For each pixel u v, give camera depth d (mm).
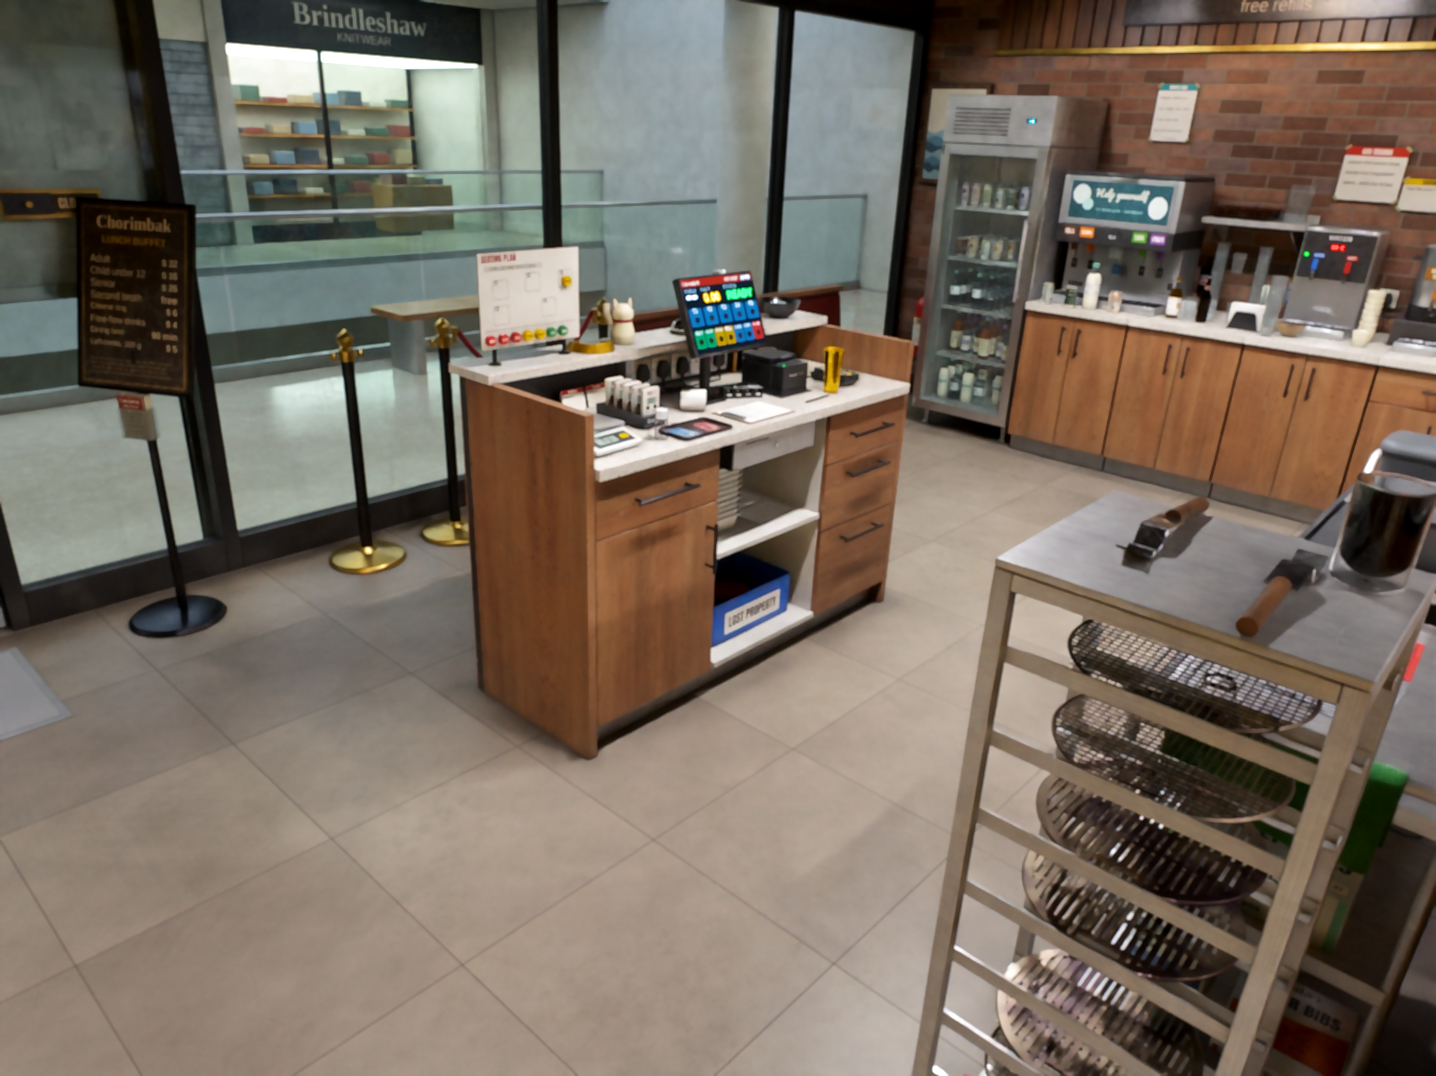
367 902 2392
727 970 2243
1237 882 1233
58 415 5950
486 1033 2064
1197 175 5648
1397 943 1556
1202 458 5315
